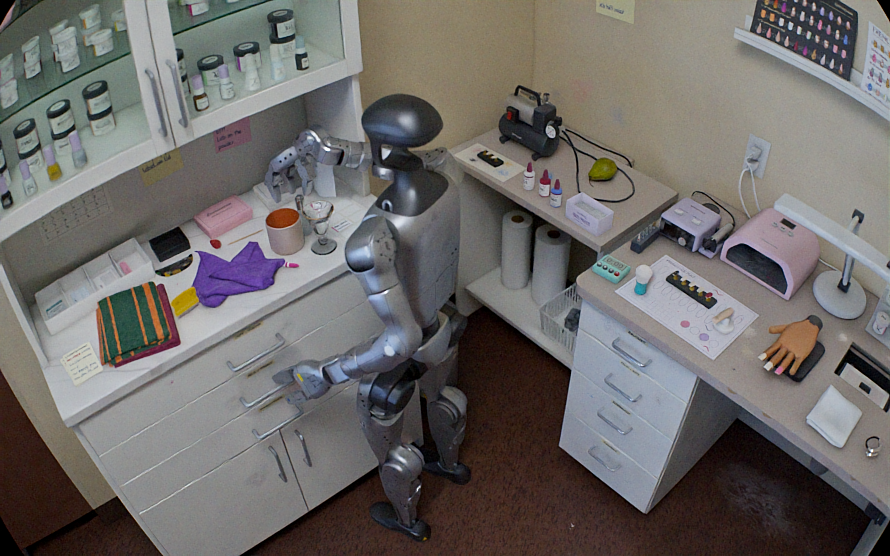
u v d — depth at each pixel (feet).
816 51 4.591
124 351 4.240
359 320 5.510
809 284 5.387
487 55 6.924
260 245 5.189
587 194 6.506
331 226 5.336
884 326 4.791
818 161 5.240
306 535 6.474
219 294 4.725
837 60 4.461
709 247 5.632
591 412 6.248
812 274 5.482
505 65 7.179
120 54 4.324
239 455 5.314
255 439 5.355
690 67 5.891
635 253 5.739
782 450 6.975
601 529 6.452
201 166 5.305
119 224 5.016
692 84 5.967
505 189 6.598
